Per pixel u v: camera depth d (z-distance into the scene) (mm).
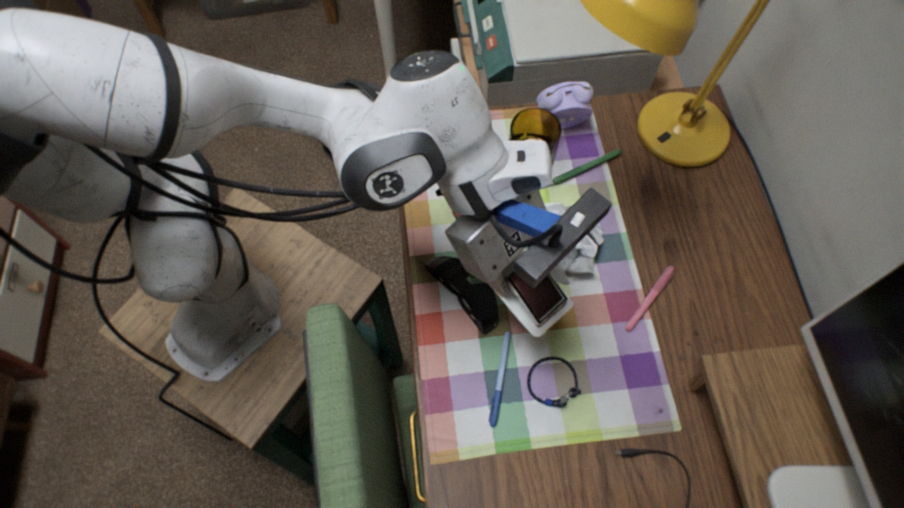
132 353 1158
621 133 1122
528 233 698
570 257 988
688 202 1053
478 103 648
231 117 656
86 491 1572
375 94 713
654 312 966
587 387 915
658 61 1201
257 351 1153
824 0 902
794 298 970
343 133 671
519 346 945
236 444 1614
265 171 1999
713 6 1220
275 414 1100
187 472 1586
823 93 926
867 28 825
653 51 670
